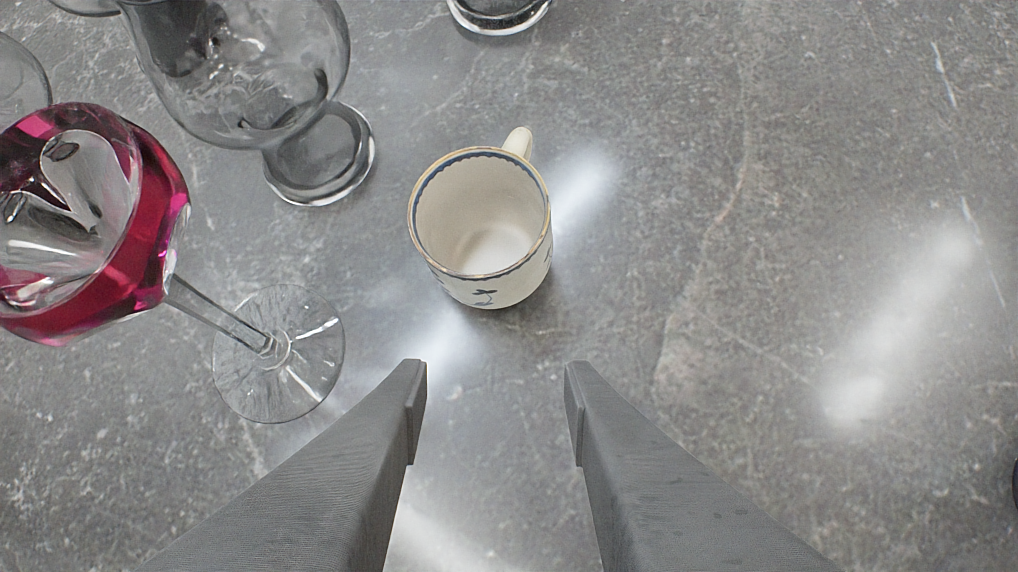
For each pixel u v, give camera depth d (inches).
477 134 16.15
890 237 14.39
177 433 14.53
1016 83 15.29
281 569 2.65
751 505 3.22
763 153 15.31
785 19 16.42
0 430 14.95
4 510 14.32
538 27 16.98
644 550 2.87
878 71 15.72
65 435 14.76
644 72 16.27
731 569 2.69
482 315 14.73
